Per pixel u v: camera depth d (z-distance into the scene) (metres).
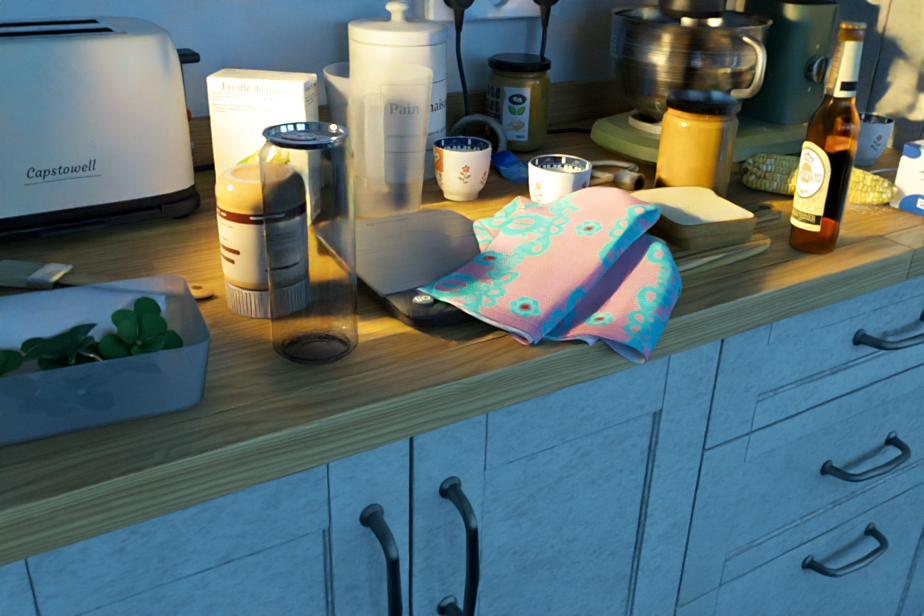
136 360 0.646
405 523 0.721
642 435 0.860
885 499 1.204
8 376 0.644
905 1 1.270
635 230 0.822
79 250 0.859
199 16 1.057
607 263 0.787
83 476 0.543
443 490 0.725
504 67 1.169
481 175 1.020
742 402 0.922
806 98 1.280
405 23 1.050
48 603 0.572
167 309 0.752
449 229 0.891
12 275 0.774
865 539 1.219
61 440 0.576
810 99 1.285
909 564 1.356
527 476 0.790
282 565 0.675
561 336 0.727
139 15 1.021
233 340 0.707
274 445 0.596
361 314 0.758
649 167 1.191
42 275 0.774
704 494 0.950
